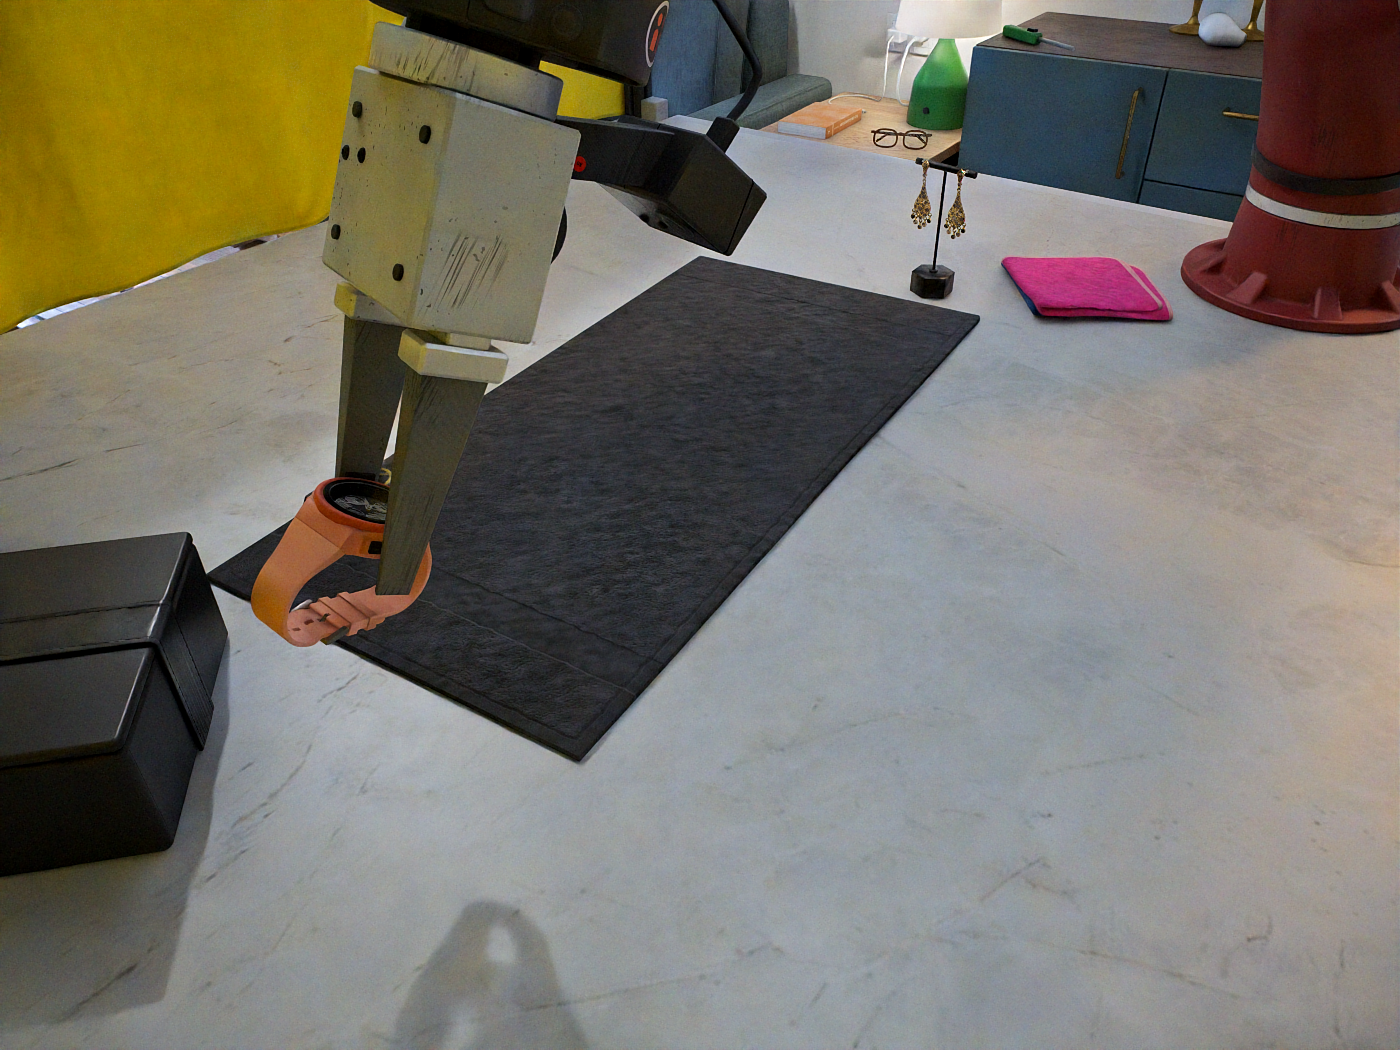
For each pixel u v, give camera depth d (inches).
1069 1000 17.02
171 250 42.55
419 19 14.61
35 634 20.04
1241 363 34.54
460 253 14.55
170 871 19.36
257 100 42.87
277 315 39.05
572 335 37.20
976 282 40.25
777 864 19.23
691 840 19.69
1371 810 19.94
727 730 21.91
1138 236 43.74
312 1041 16.72
